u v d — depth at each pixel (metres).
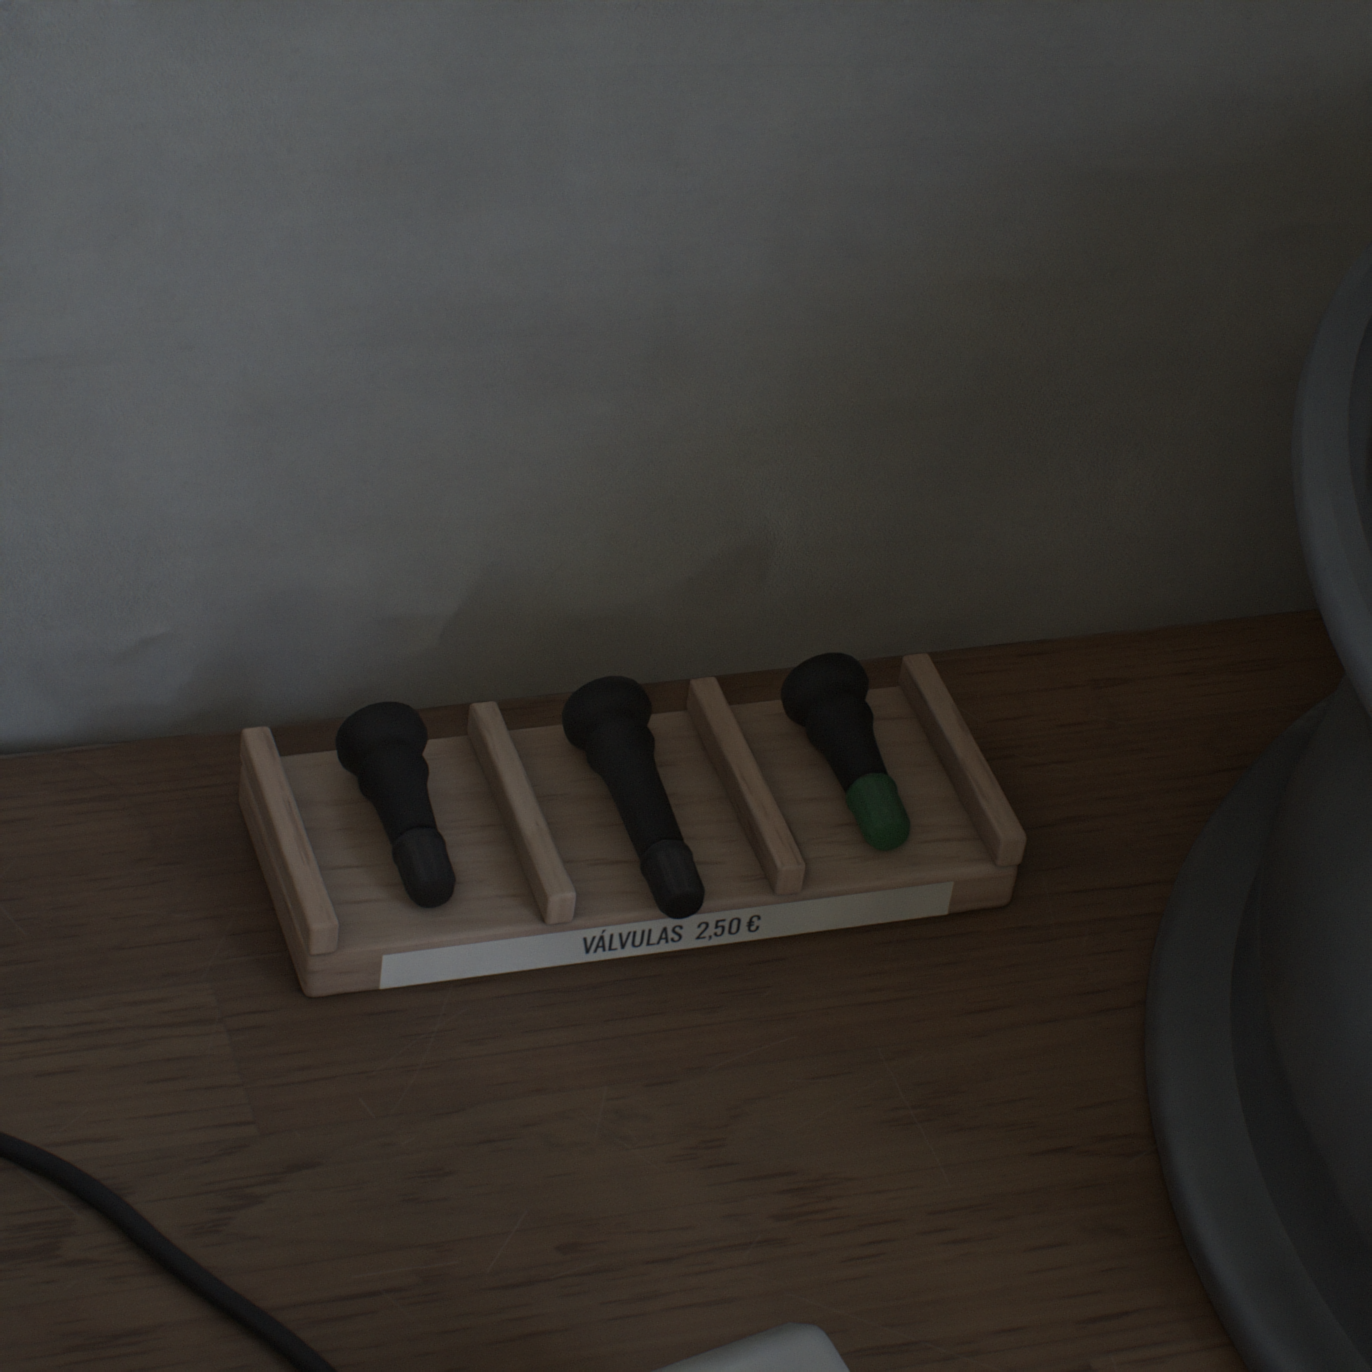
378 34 0.779
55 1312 0.734
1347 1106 0.746
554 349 0.840
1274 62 0.849
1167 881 0.860
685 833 0.835
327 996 0.804
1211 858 0.850
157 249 0.795
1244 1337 0.753
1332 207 0.879
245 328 0.813
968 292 0.864
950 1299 0.762
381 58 0.782
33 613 0.842
